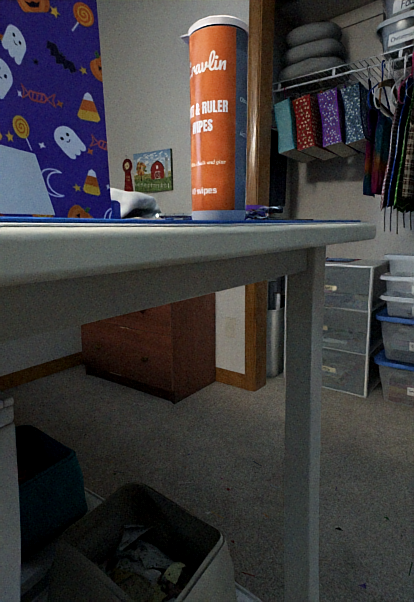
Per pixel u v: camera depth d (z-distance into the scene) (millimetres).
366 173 1935
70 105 300
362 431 1783
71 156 304
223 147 460
